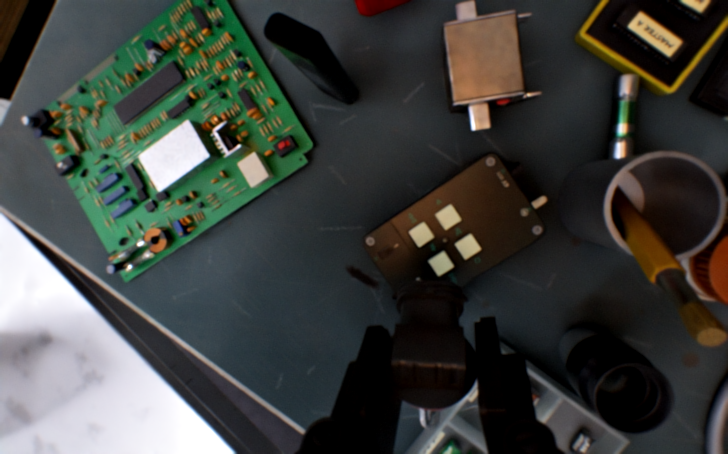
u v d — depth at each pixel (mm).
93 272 318
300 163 279
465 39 232
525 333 267
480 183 241
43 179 320
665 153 183
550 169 257
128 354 421
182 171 277
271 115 280
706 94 237
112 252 314
